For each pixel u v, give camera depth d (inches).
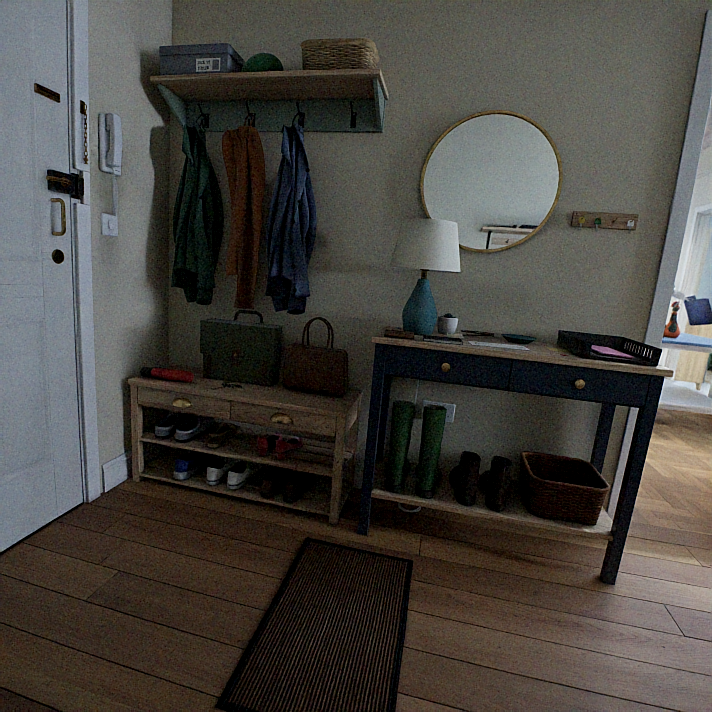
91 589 51.25
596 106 62.64
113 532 62.43
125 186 69.66
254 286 76.81
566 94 63.27
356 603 52.57
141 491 74.23
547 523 60.81
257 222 74.93
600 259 66.07
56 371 61.12
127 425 77.21
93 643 43.97
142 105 70.92
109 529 63.03
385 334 60.54
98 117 62.50
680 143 60.97
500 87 65.14
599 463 68.89
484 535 69.50
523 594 56.55
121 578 53.53
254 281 77.11
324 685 41.49
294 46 71.04
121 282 71.55
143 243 75.62
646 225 63.81
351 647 46.14
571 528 59.92
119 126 63.44
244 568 57.45
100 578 53.18
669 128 60.97
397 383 76.95
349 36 68.81
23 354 56.25
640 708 41.29
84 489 68.73
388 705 39.96
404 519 72.44
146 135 72.82
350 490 80.43
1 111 49.35
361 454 80.91
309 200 74.11
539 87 63.93
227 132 72.25
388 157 70.71
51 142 55.76
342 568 58.74
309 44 62.42
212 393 69.88
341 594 53.88
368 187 72.28
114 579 53.24
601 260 66.06
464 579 58.71
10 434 55.68
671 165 61.71
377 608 52.02
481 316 71.66
